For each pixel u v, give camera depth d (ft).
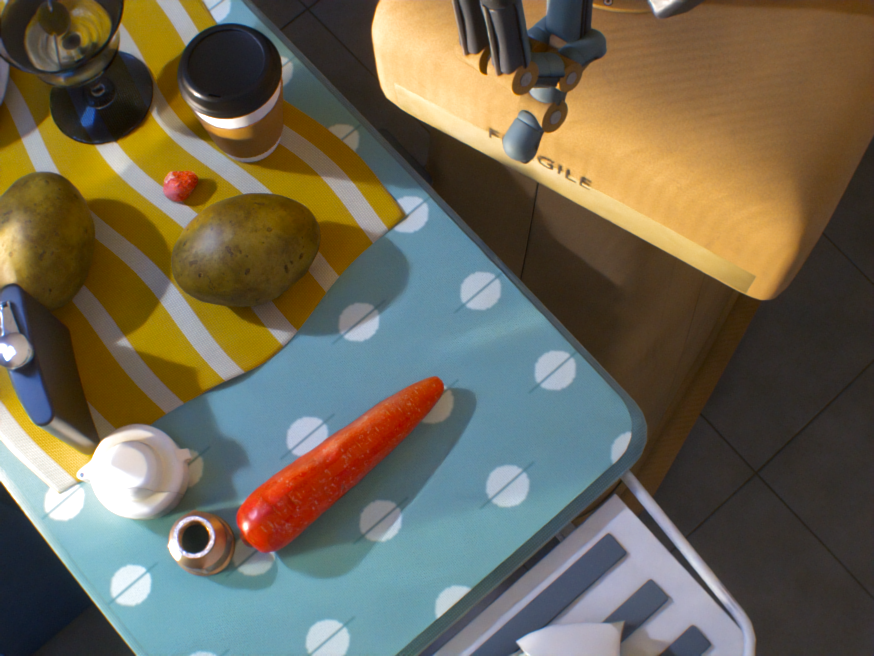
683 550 2.909
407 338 3.000
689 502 5.758
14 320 2.686
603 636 2.729
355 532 2.883
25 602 5.070
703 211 2.495
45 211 2.871
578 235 3.238
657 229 2.672
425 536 2.875
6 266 2.858
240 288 2.859
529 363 2.974
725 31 2.483
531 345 2.986
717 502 5.753
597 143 2.509
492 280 3.031
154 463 2.789
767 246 2.473
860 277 6.014
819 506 5.729
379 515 2.892
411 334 3.002
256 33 2.835
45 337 2.796
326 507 2.819
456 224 3.072
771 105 2.437
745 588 5.643
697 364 5.116
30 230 2.850
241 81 2.802
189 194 3.088
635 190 2.575
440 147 3.279
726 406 5.870
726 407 5.869
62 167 3.147
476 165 3.223
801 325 5.961
